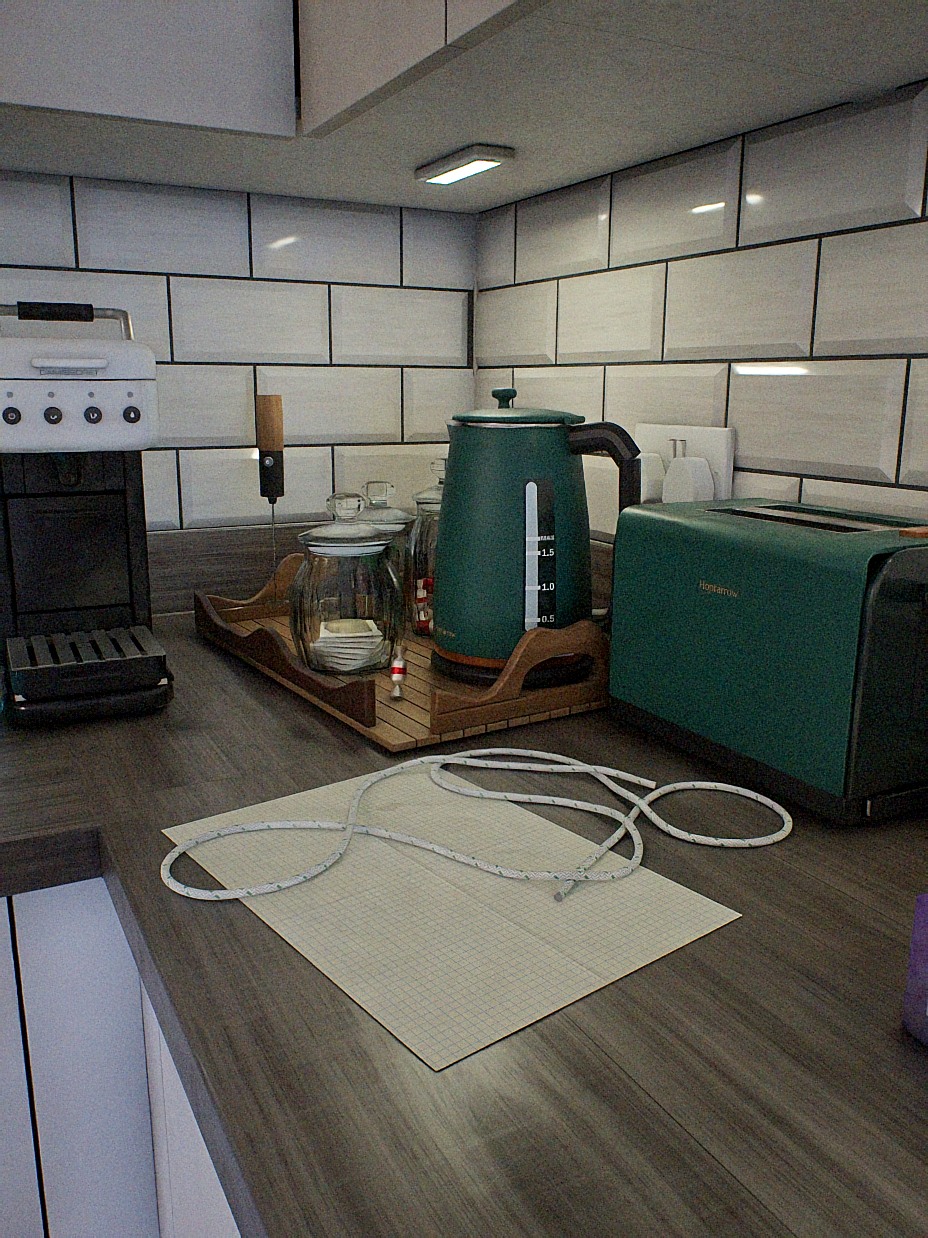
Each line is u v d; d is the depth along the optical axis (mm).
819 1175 367
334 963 500
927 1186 362
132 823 660
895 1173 368
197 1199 598
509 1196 357
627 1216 348
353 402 1328
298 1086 413
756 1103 404
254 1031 448
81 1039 705
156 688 875
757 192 910
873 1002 472
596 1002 471
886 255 797
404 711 858
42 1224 719
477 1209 351
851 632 621
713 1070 424
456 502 916
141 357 811
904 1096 408
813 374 874
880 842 639
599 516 1175
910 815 680
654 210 1036
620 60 710
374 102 749
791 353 899
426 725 823
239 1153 376
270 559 1308
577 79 755
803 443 892
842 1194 358
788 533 674
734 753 728
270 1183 362
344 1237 339
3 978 670
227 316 1230
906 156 772
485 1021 455
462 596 918
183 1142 622
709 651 738
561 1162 373
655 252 1045
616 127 894
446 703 799
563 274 1199
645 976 492
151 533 1237
